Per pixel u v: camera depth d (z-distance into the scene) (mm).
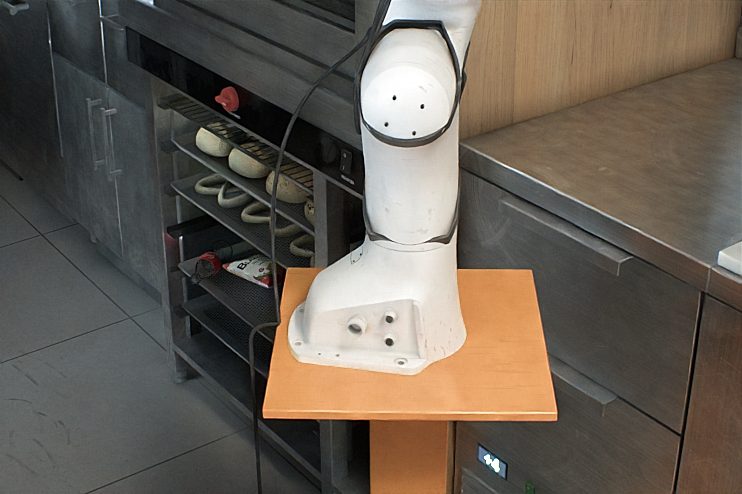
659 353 1706
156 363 3060
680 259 1621
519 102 2009
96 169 3138
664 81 2194
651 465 1779
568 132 1979
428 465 1591
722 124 2014
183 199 2789
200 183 2730
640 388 1757
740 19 2309
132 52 2571
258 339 2768
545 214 1812
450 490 2264
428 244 1449
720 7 2252
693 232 1666
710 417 1655
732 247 1583
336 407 1419
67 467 2683
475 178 1940
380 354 1500
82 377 3001
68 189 3446
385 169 1399
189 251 2850
